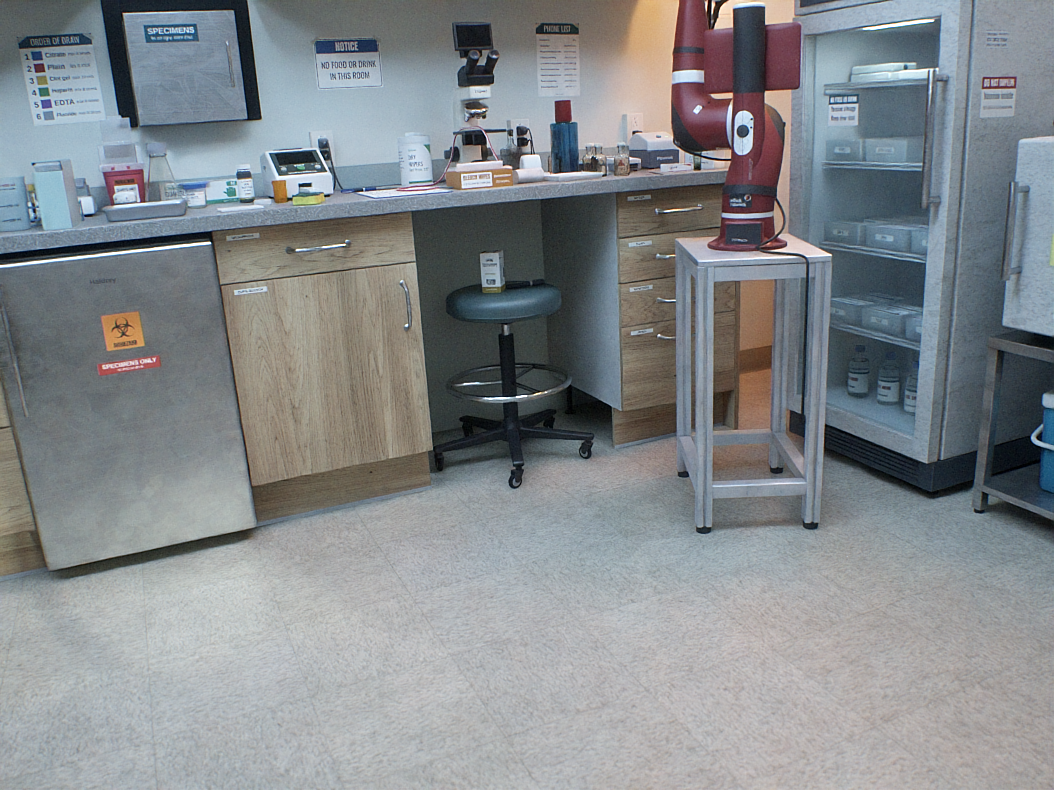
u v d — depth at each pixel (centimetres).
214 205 257.5
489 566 228.2
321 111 285.9
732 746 157.4
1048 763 147.2
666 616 200.5
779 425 271.6
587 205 292.5
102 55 255.9
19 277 208.0
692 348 299.4
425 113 300.0
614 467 288.4
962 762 149.2
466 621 203.2
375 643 196.2
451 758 158.6
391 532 250.6
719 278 218.2
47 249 227.0
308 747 163.3
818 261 216.0
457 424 334.6
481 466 295.6
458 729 166.3
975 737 155.0
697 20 233.7
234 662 191.4
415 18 290.5
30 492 221.2
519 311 268.8
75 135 258.4
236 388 240.2
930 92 214.9
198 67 259.5
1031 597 198.1
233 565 235.8
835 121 254.9
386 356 255.6
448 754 159.7
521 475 275.0
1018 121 226.7
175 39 254.9
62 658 195.5
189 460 235.9
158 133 267.6
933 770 148.0
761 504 255.0
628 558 228.2
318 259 240.6
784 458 258.5
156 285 221.4
